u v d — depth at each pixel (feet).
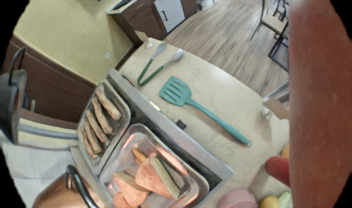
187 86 1.049
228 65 4.034
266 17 2.563
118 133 0.838
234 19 4.633
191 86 1.060
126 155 0.823
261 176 0.680
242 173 0.747
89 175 0.966
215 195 0.747
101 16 2.775
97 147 0.853
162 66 1.129
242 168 0.760
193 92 1.040
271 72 3.486
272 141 0.739
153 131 0.837
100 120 0.884
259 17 4.317
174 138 0.788
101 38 3.574
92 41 3.278
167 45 1.280
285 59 3.375
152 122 0.858
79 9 1.659
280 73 3.351
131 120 0.910
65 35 1.905
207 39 4.601
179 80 1.072
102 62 4.459
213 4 5.428
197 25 5.023
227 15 4.831
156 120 0.855
